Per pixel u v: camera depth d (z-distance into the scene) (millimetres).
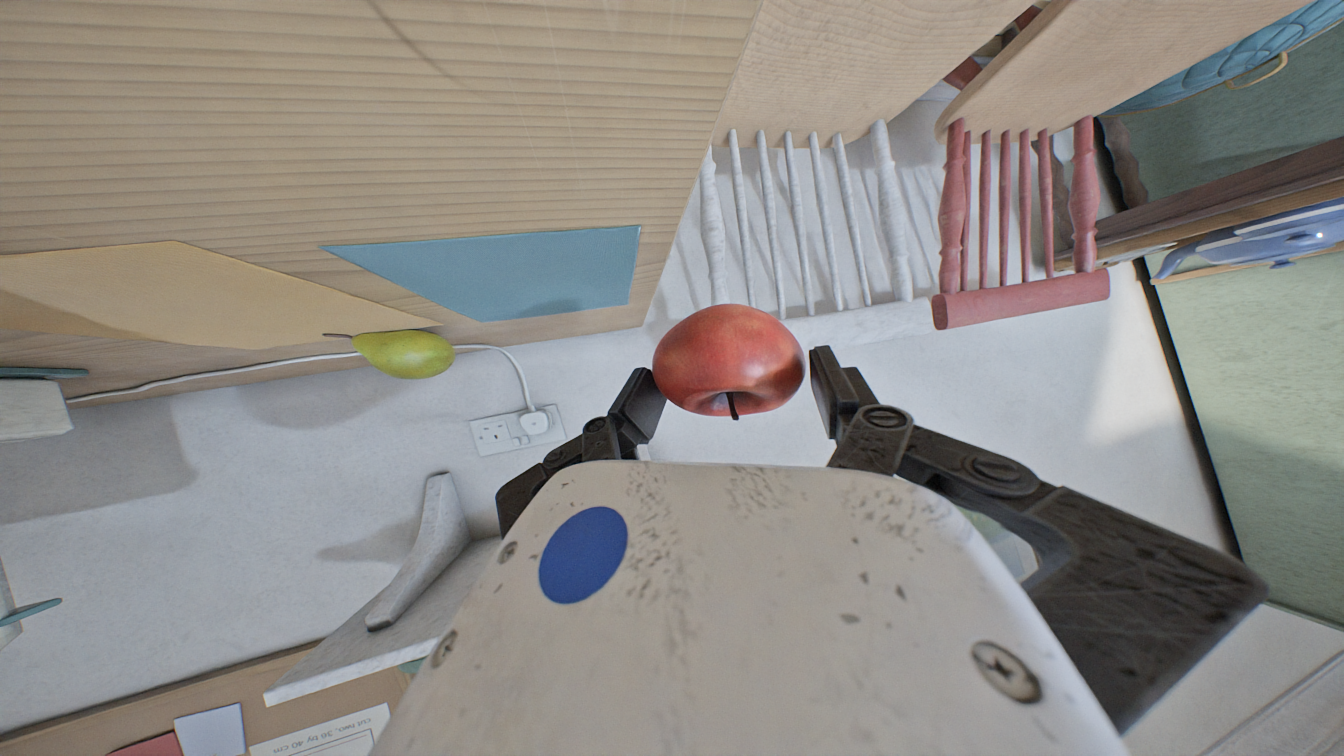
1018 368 688
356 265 156
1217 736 739
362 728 400
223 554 391
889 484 51
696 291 545
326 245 135
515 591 52
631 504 61
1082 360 732
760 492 56
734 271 563
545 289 239
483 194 121
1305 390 636
